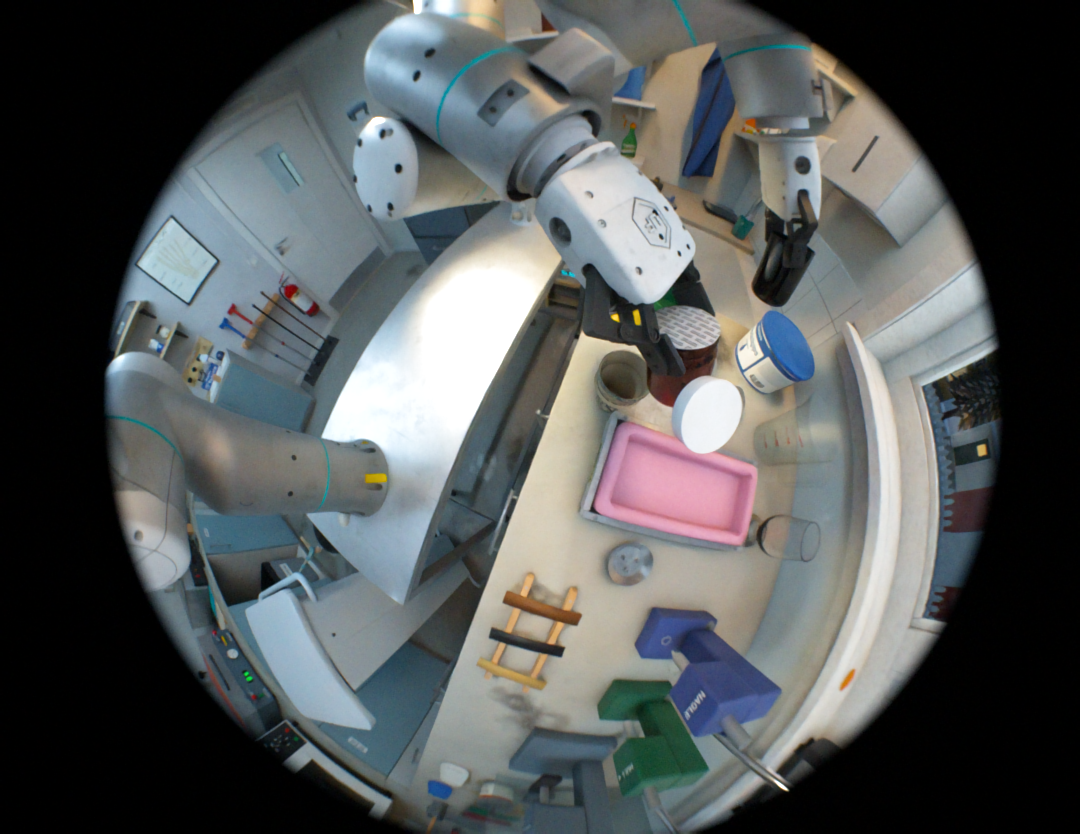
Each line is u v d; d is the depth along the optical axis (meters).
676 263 0.117
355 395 0.376
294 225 0.751
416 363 0.395
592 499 0.299
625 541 0.308
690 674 0.118
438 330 0.420
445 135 0.070
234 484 0.075
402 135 0.068
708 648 0.162
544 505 0.329
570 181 0.084
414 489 0.319
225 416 0.079
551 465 0.349
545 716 0.180
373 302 1.676
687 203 0.704
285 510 0.140
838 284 0.230
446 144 0.079
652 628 0.230
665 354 0.149
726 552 0.287
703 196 0.778
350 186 0.999
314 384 1.396
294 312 1.133
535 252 0.497
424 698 0.421
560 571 0.294
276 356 1.018
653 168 0.761
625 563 0.293
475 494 1.145
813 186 0.067
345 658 0.175
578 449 0.357
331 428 0.353
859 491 0.152
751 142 0.348
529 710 0.186
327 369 1.445
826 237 0.235
